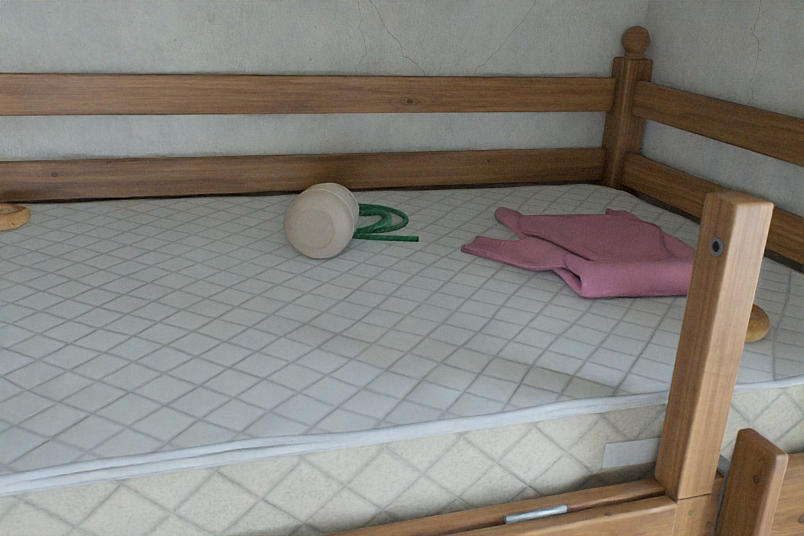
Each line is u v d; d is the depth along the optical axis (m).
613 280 1.153
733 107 1.490
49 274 1.160
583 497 0.872
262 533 0.807
